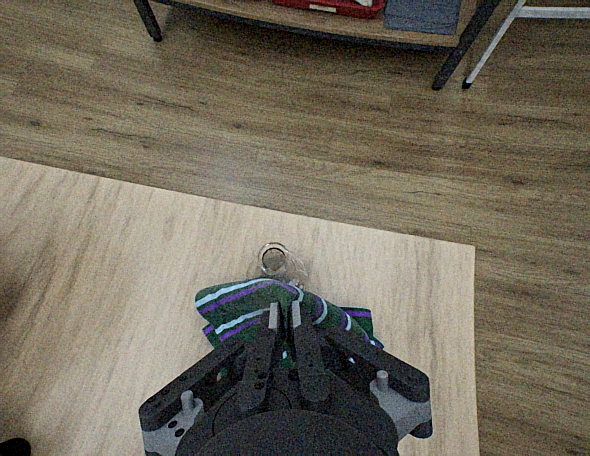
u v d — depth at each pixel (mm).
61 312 341
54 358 329
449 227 1325
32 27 1571
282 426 99
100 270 353
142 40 1574
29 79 1497
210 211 374
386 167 1403
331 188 1372
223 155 1413
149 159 1401
